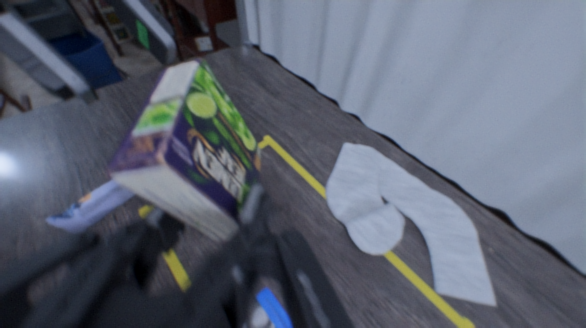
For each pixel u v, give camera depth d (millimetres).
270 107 557
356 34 451
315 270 79
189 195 98
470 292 329
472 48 328
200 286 67
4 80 1686
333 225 383
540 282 353
